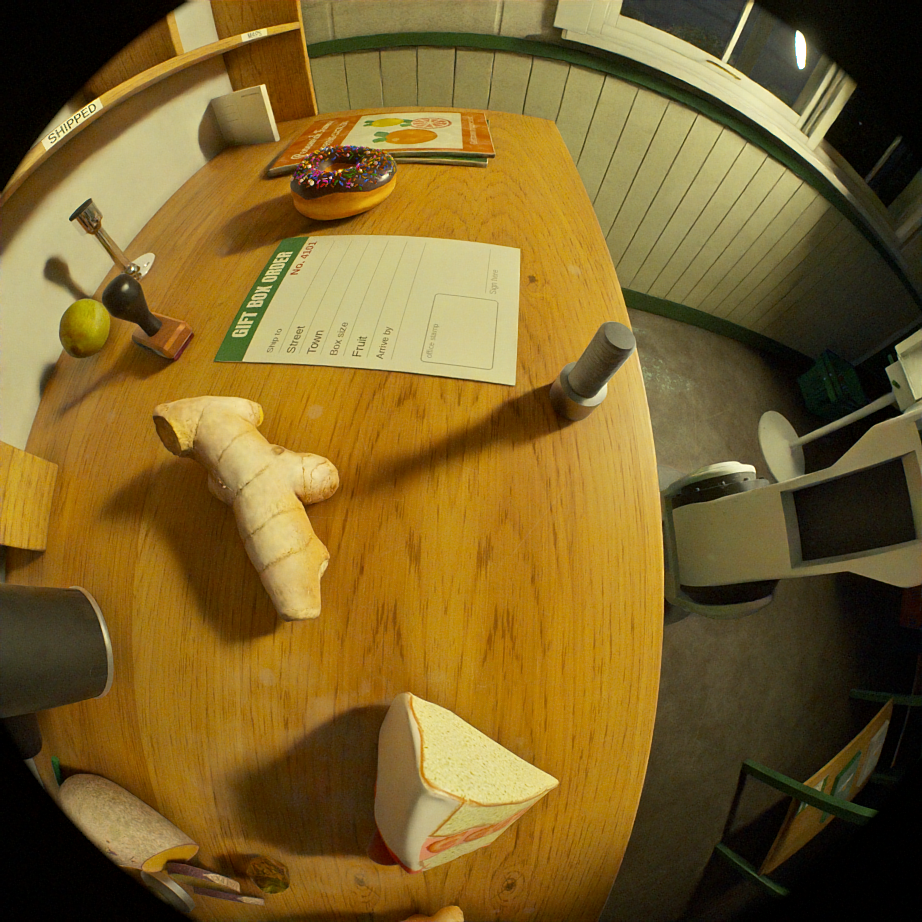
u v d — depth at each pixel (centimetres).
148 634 12.5
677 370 116.7
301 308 19.9
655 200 74.6
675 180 65.7
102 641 9.8
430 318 20.3
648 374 114.1
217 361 18.2
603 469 18.2
